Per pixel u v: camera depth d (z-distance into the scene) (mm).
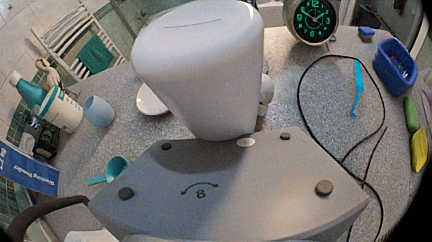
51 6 437
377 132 80
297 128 65
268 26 1251
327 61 186
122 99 286
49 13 438
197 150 67
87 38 812
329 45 204
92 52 773
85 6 676
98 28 850
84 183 178
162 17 57
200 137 77
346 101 134
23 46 299
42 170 157
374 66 123
